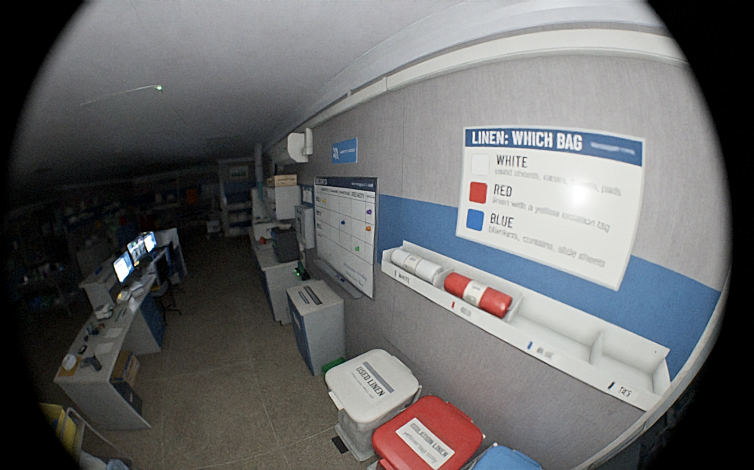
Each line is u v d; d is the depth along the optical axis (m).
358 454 1.013
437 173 0.813
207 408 1.211
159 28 0.286
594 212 0.355
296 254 2.471
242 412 1.293
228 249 5.166
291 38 0.666
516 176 0.544
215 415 1.173
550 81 0.362
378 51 0.814
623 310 0.279
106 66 0.260
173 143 2.186
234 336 2.235
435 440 0.617
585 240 0.387
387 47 0.769
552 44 0.282
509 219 0.591
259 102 1.478
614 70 0.179
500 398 0.636
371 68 0.958
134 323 1.389
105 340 0.807
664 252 0.171
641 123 0.173
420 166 0.880
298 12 0.490
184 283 3.253
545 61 0.345
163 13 0.229
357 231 1.374
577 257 0.412
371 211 1.208
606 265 0.333
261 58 0.795
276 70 0.967
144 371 1.264
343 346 1.914
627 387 0.164
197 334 2.109
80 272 2.087
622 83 0.177
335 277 1.660
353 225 1.404
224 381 1.568
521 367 0.571
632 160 0.228
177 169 6.158
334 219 1.631
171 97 0.895
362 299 1.497
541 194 0.487
